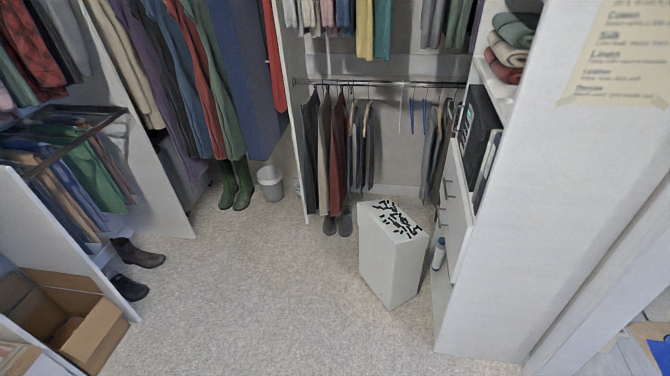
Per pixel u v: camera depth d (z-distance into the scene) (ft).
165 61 5.297
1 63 3.532
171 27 5.000
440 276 5.971
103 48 4.708
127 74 5.272
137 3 4.639
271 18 4.985
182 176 7.423
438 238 5.993
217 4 4.200
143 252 6.763
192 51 4.991
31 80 4.035
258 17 5.056
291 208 7.978
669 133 2.397
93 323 4.939
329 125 6.419
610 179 2.718
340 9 4.157
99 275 4.918
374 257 5.437
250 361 5.206
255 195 8.429
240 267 6.659
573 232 3.146
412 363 5.069
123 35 5.045
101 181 5.351
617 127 2.434
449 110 5.769
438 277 5.956
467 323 4.491
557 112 2.438
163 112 5.741
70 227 4.719
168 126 5.958
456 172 4.093
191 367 5.176
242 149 6.231
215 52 5.214
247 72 4.812
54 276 5.075
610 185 2.753
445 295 5.667
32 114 5.152
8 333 3.910
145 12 4.784
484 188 3.165
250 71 4.909
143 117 5.916
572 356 4.088
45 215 4.083
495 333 4.532
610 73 2.206
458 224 3.770
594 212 2.957
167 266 6.766
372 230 5.088
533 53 2.212
